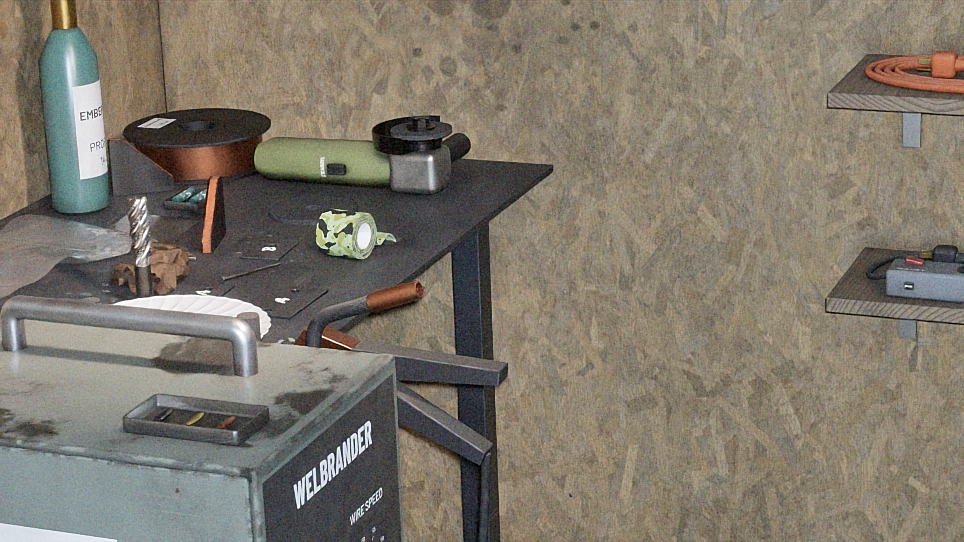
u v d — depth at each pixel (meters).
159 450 1.917
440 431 2.463
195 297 2.619
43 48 2.954
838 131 3.053
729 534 3.290
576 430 3.330
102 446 1.930
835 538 3.232
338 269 2.750
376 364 2.092
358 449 2.054
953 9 2.949
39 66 2.959
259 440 1.930
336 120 3.321
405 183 3.026
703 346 3.217
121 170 3.071
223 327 2.067
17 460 1.947
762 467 3.240
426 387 3.399
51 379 2.085
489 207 2.970
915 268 2.880
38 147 3.105
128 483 1.912
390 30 3.247
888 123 3.025
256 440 1.931
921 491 3.163
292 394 2.028
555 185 3.226
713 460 3.264
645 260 3.210
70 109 2.951
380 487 2.106
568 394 3.317
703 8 3.070
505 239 3.279
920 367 3.110
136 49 3.324
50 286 2.727
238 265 2.778
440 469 3.432
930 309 2.853
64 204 2.993
